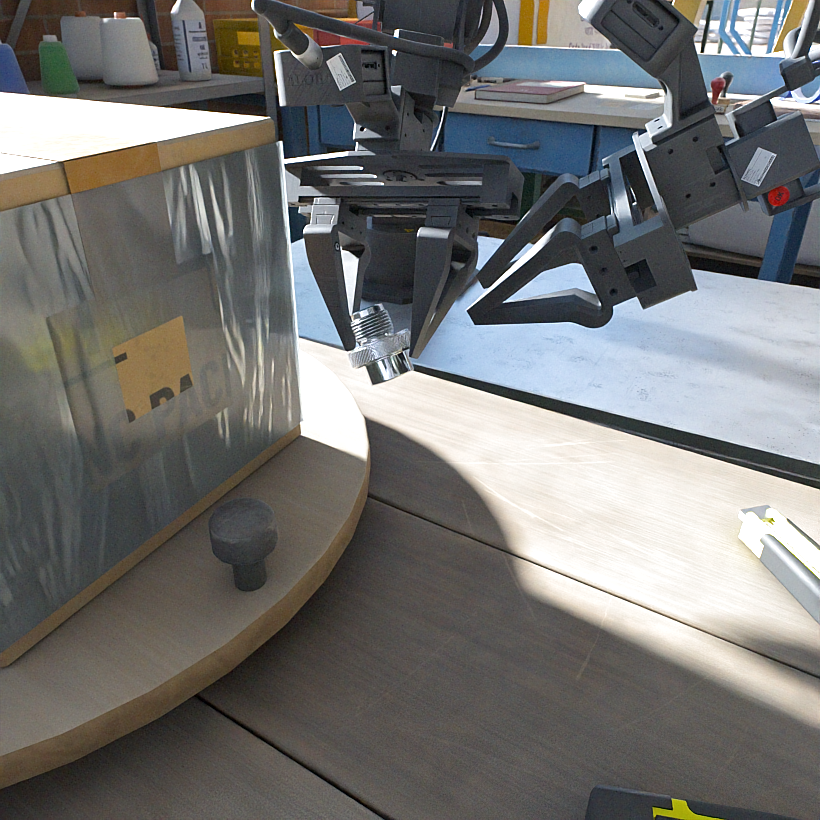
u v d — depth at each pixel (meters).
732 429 0.676
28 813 0.304
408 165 0.419
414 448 0.550
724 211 3.136
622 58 2.144
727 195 0.349
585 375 0.771
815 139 1.477
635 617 0.401
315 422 0.492
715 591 0.419
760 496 0.499
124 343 0.323
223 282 0.371
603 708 0.350
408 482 0.512
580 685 0.362
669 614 0.405
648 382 0.757
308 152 3.042
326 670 0.369
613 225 0.333
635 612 0.405
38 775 0.319
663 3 0.303
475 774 0.320
